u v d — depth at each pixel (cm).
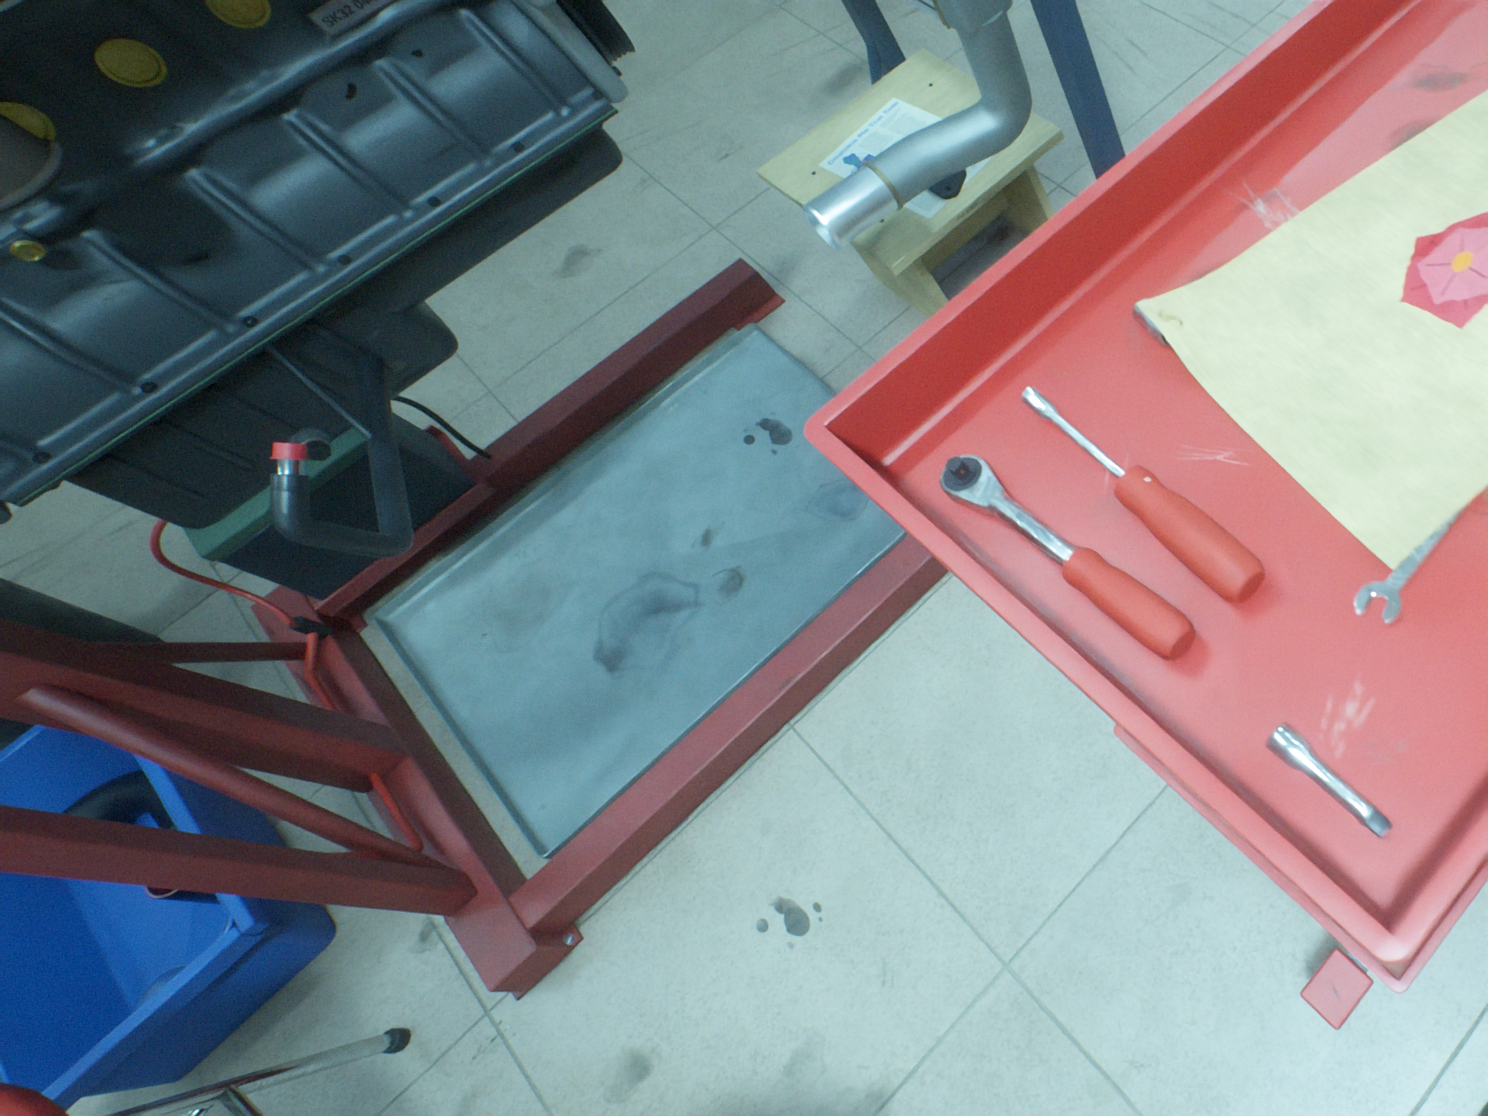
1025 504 58.6
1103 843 128.2
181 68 81.1
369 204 93.7
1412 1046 114.3
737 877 130.4
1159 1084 114.7
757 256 184.2
